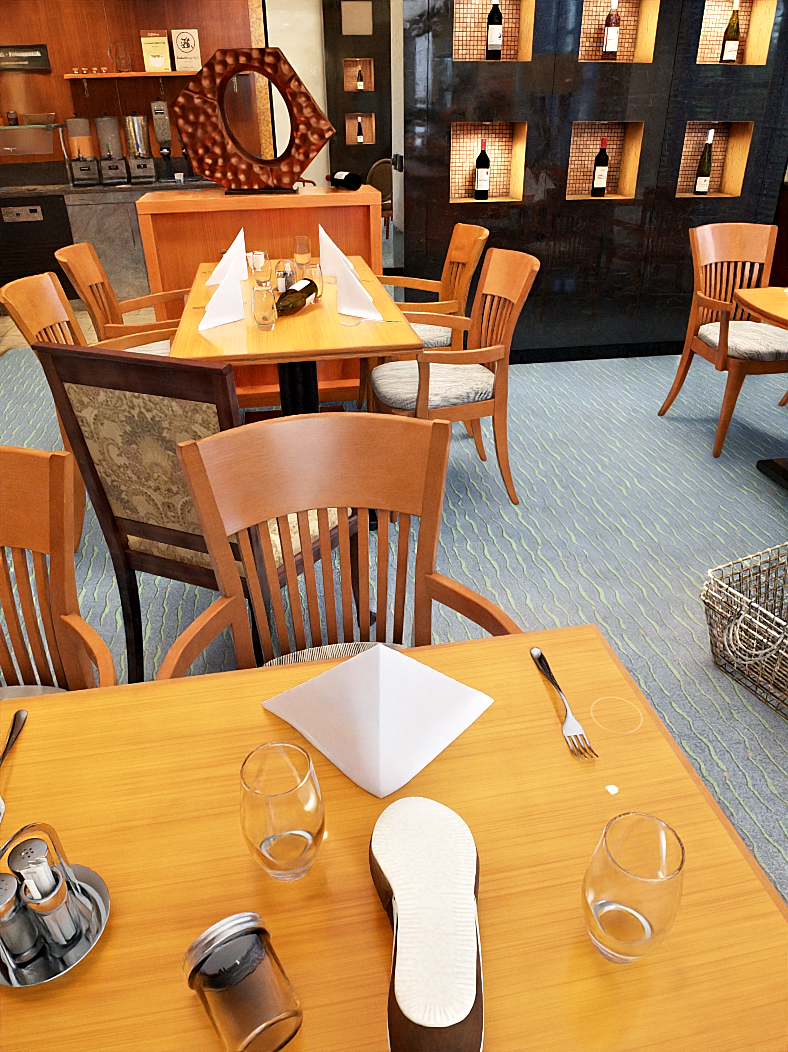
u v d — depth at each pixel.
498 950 0.622
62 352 1.477
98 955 0.621
